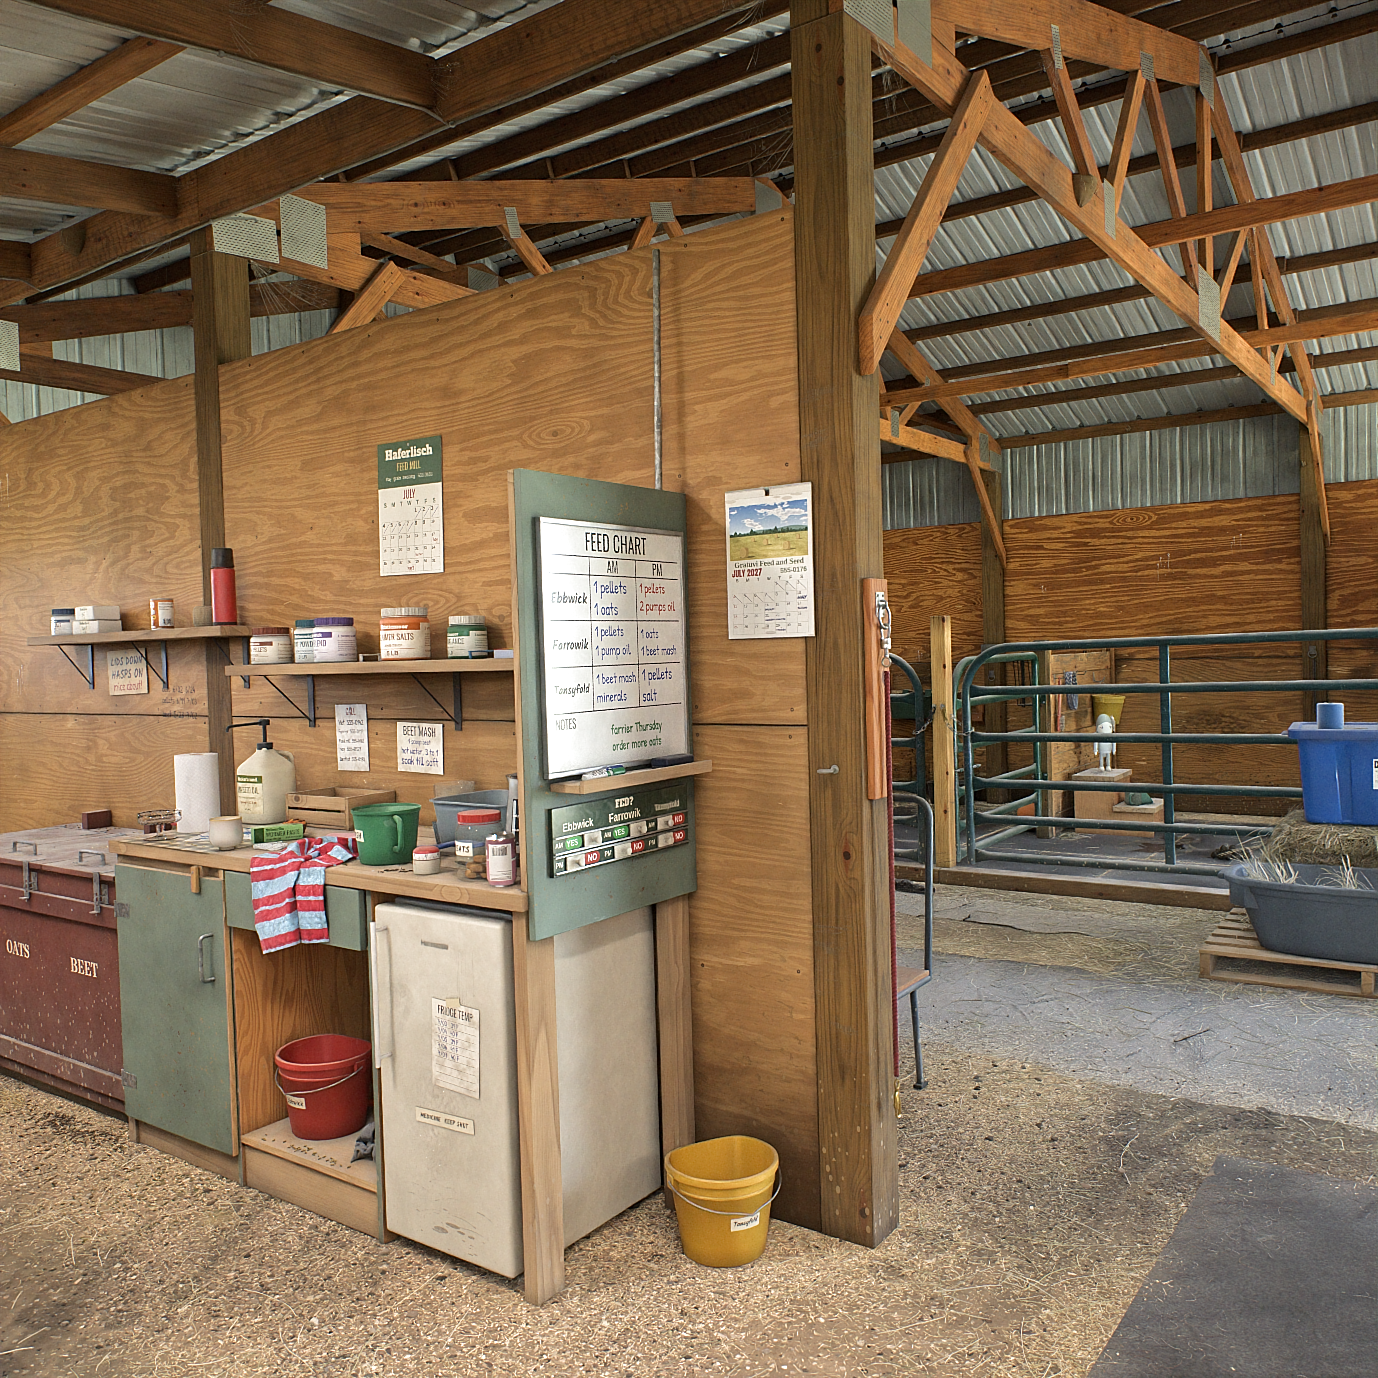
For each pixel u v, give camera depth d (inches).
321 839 119.28
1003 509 401.52
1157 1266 104.17
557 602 100.76
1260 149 252.82
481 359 132.57
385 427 142.34
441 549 137.32
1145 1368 89.73
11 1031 157.63
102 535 180.85
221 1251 111.76
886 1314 98.09
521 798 99.28
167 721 172.48
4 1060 159.15
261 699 159.01
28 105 135.72
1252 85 235.08
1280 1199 115.80
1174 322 319.25
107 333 245.86
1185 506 365.34
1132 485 376.51
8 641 199.67
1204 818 356.38
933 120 246.68
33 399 235.95
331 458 148.44
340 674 149.17
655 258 115.16
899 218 292.43
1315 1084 145.05
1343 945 180.42
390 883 108.24
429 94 131.97
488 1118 102.78
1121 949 210.28
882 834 110.24
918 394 304.83
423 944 106.73
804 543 109.05
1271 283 278.64
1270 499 351.44
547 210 216.12
